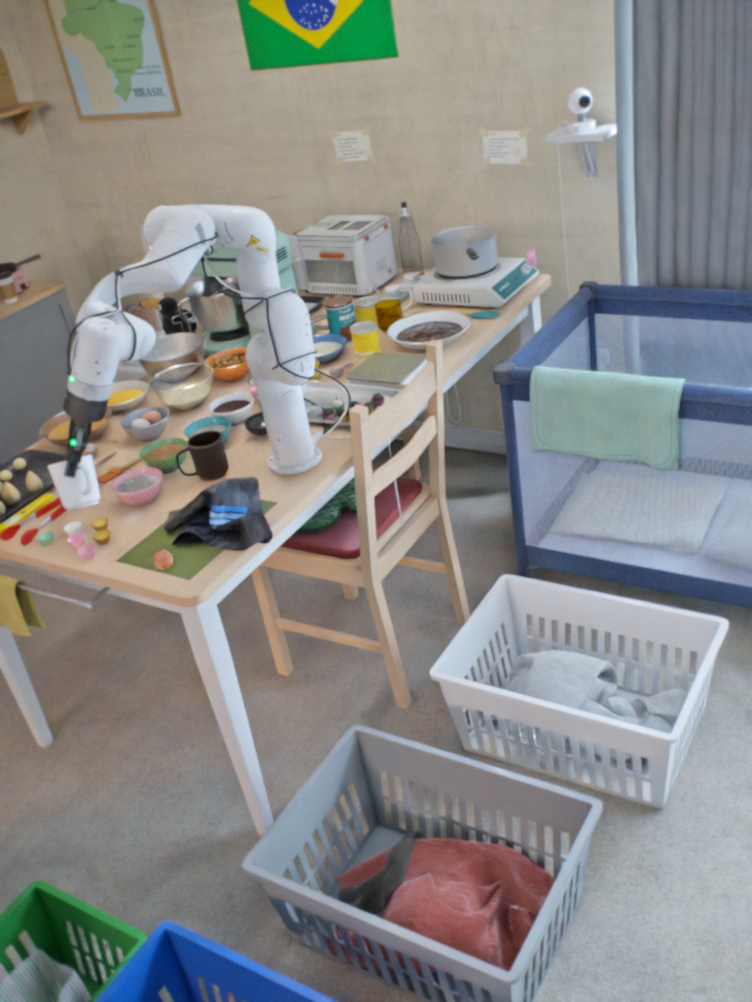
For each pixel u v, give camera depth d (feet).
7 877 7.692
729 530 8.314
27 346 12.000
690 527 9.330
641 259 9.888
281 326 6.679
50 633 10.444
